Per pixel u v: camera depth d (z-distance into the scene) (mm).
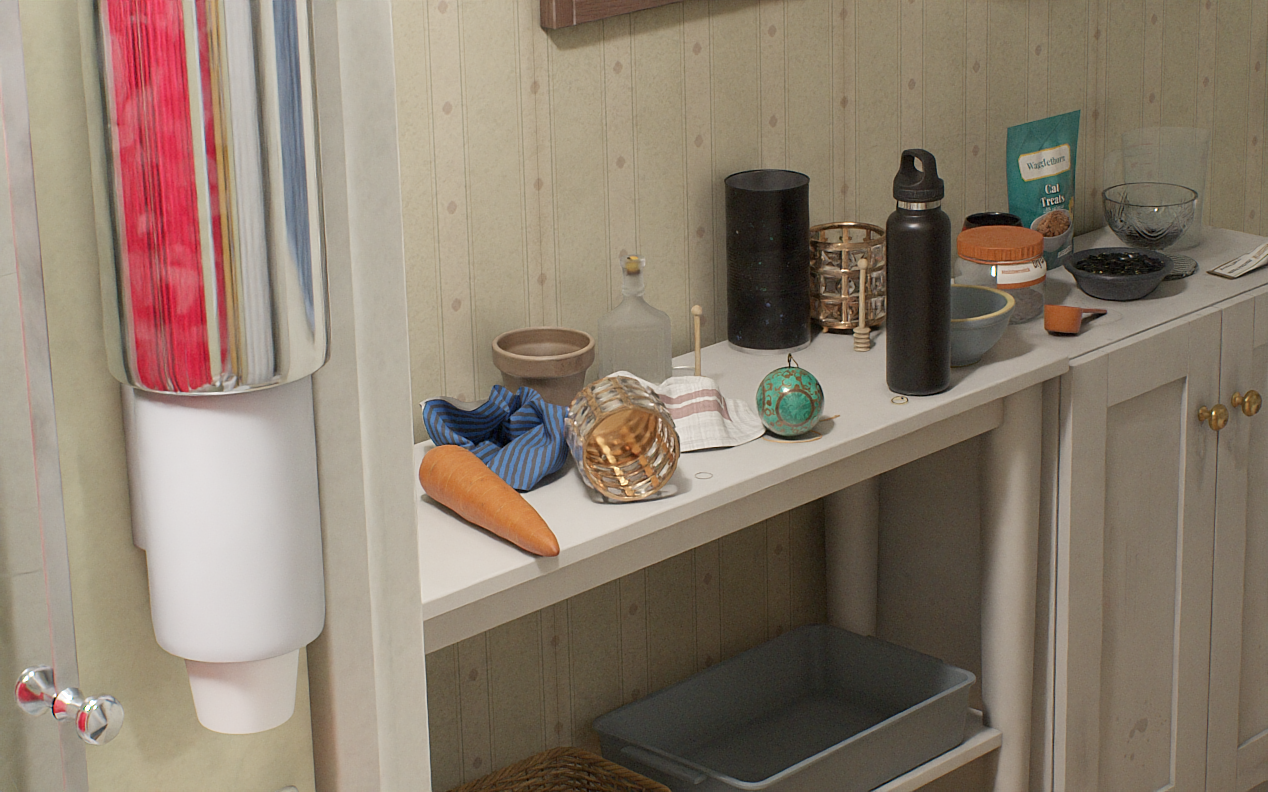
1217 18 4254
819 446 3240
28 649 1186
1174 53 4196
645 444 3181
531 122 3336
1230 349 3789
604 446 3173
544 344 3346
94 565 1233
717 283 3610
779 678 3730
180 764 1287
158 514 1192
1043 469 3619
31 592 1181
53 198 1183
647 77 3454
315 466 1212
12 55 1125
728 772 3556
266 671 1218
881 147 3779
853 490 3730
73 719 1199
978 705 3787
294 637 1208
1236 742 3991
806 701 3743
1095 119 4093
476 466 3048
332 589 1307
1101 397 3606
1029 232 3741
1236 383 3815
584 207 3423
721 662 3660
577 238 3424
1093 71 4068
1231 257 3969
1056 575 3649
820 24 3650
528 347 3342
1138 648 3789
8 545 1169
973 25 3863
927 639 3824
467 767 3468
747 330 3551
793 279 3533
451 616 2938
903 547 3816
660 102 3477
